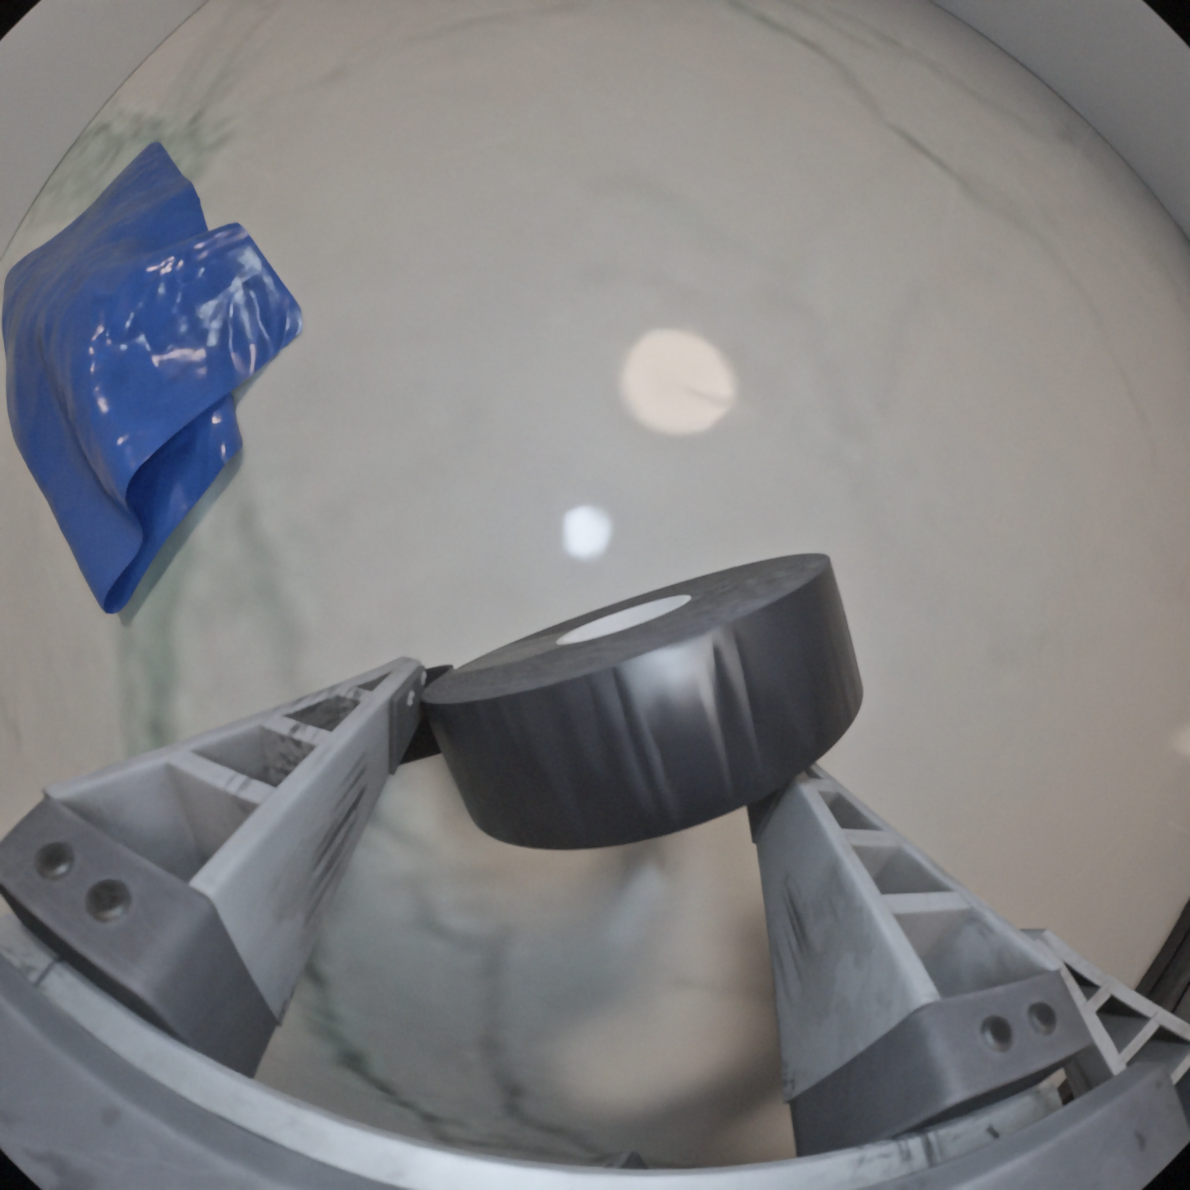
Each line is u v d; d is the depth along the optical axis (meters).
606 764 0.067
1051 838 0.163
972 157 0.147
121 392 0.106
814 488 0.150
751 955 0.157
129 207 0.114
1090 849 0.166
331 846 0.061
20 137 0.082
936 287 0.149
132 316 0.104
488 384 0.145
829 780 0.080
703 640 0.066
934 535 0.153
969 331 0.151
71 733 0.142
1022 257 0.150
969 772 0.158
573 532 0.148
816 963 0.055
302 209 0.138
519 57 0.138
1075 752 0.161
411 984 0.153
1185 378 0.159
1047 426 0.154
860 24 0.141
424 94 0.137
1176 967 0.157
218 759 0.054
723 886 0.155
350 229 0.140
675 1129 0.162
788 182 0.145
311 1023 0.152
